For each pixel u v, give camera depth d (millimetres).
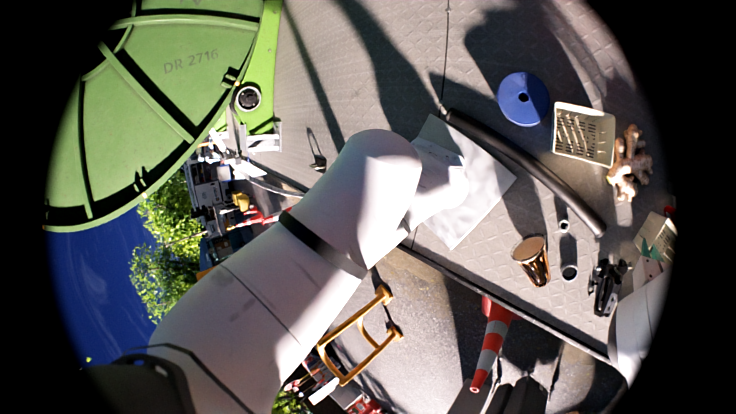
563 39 148
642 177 109
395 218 209
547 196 322
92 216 429
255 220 5259
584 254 268
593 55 112
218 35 638
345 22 522
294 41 759
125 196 622
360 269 171
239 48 780
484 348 897
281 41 840
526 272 348
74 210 321
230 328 89
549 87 234
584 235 264
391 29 431
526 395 875
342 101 680
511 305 436
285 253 139
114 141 465
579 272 281
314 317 131
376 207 188
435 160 423
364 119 638
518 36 224
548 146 288
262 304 111
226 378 68
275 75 983
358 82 598
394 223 211
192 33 517
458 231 516
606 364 488
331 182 193
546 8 129
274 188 2086
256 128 1063
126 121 484
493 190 413
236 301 101
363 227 181
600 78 127
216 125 2246
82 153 297
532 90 242
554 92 230
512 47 249
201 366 58
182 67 599
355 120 668
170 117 668
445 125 448
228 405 56
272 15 717
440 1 293
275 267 128
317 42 656
